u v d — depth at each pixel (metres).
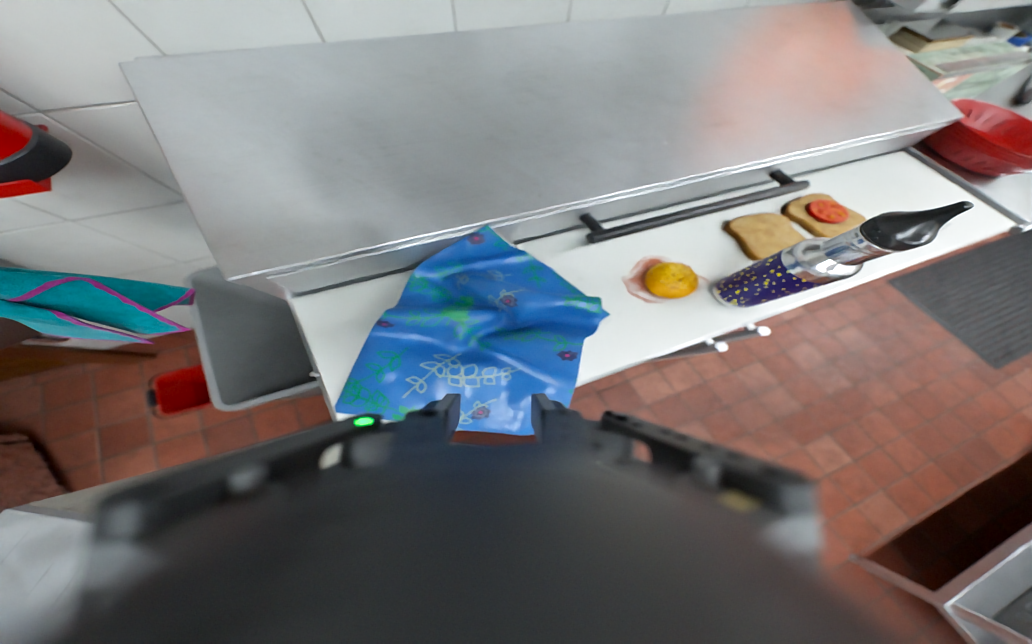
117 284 0.248
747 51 0.485
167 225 0.628
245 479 0.057
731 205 0.430
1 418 1.035
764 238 0.456
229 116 0.332
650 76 0.440
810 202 0.498
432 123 0.367
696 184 0.427
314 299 0.372
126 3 0.335
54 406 1.062
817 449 1.200
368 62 0.376
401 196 0.338
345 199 0.328
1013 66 0.620
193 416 1.082
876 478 1.170
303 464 0.072
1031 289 1.642
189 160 0.314
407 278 0.394
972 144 0.554
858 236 0.256
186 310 0.948
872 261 0.469
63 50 0.353
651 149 0.406
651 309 0.402
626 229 0.392
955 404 1.327
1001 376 1.404
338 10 0.397
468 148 0.366
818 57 0.508
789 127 0.455
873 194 0.538
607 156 0.393
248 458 0.065
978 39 0.754
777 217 0.477
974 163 0.572
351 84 0.365
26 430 1.025
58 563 0.301
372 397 0.312
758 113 0.453
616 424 0.097
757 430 1.213
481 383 0.328
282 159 0.329
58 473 0.984
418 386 0.315
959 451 1.241
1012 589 0.842
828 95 0.487
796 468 1.163
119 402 1.082
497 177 0.362
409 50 0.390
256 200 0.314
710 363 1.321
